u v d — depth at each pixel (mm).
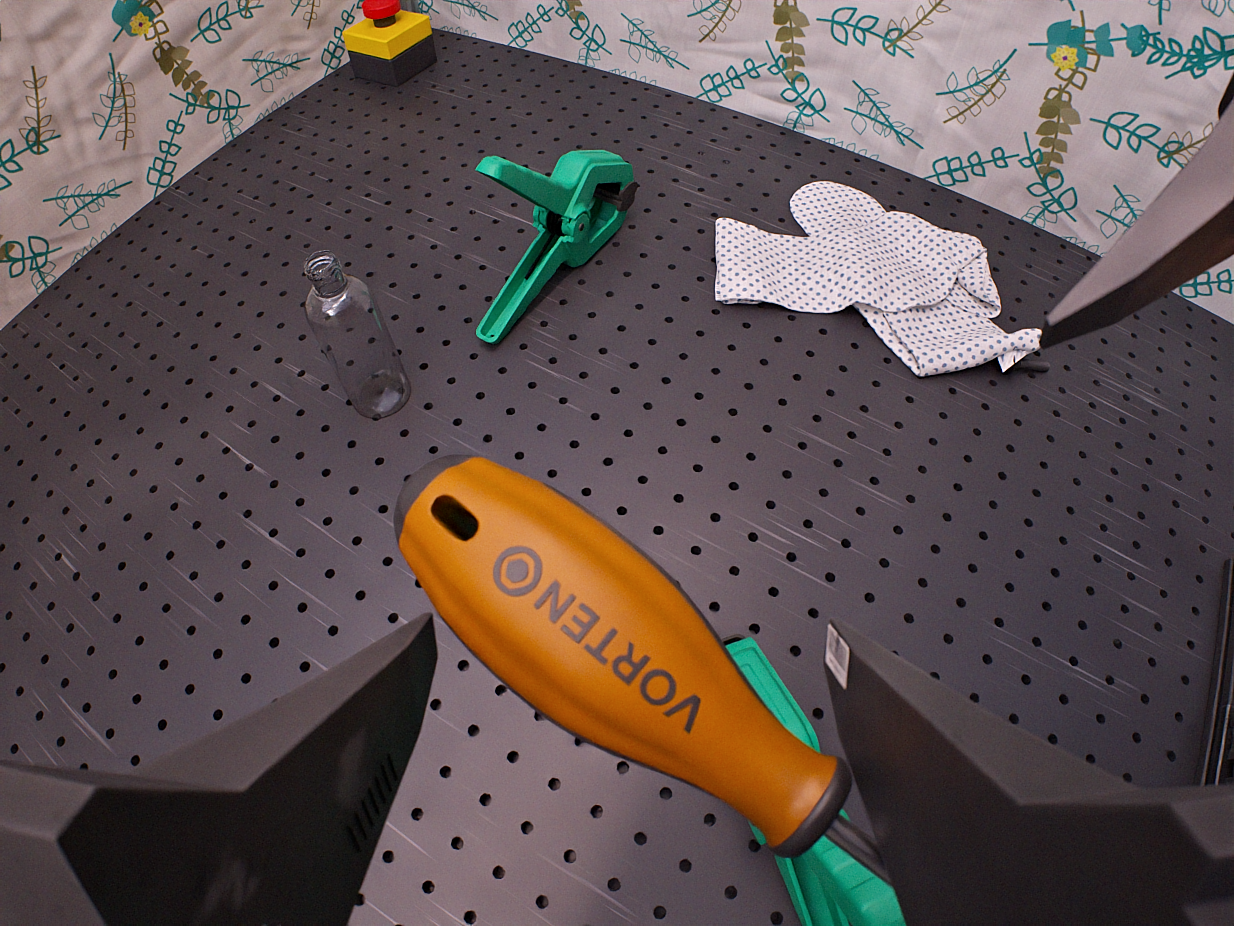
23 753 319
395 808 318
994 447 429
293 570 382
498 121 615
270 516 399
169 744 328
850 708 108
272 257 519
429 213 543
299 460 420
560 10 631
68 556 382
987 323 481
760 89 595
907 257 510
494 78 659
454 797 321
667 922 293
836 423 437
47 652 350
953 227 543
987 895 70
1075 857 57
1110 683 352
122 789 51
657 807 320
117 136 505
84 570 378
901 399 448
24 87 413
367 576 381
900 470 419
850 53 523
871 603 374
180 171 581
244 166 588
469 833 313
